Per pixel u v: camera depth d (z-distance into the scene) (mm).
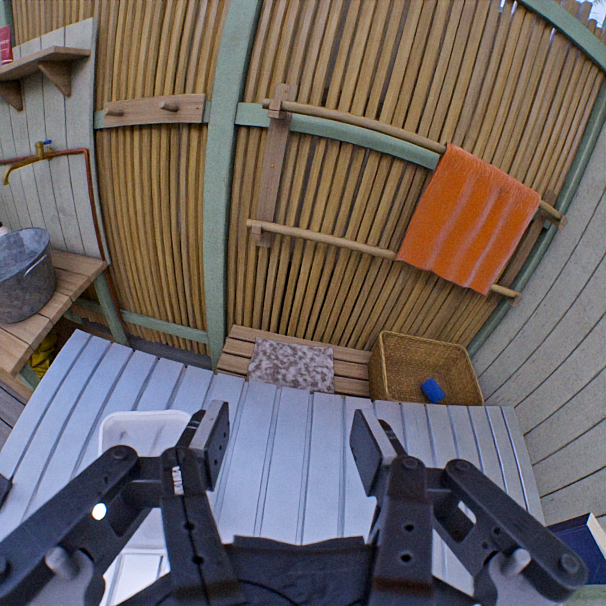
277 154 595
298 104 450
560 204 538
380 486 76
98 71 414
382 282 838
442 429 459
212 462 79
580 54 247
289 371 837
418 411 488
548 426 493
